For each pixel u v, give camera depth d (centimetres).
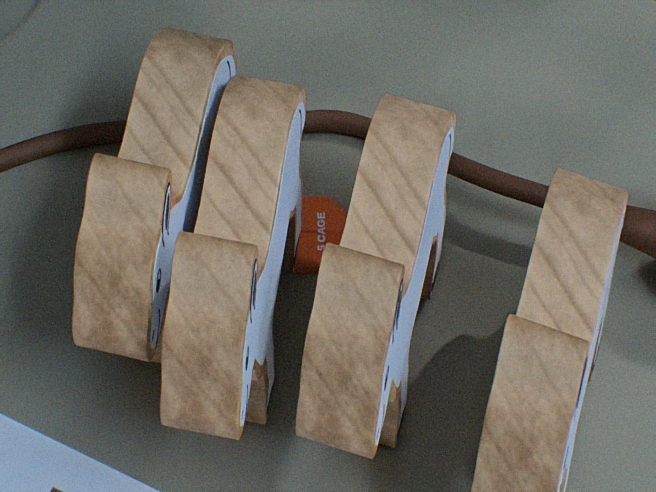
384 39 53.8
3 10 54.3
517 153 51.4
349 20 54.3
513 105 52.4
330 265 39.8
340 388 39.7
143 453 45.6
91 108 52.1
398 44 53.7
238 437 40.8
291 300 48.3
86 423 46.1
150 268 40.7
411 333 44.3
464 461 45.6
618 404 46.6
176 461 45.5
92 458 45.5
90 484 44.9
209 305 40.0
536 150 51.4
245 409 41.3
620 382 47.0
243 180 43.1
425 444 45.8
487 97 52.6
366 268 39.7
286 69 53.1
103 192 41.1
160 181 41.0
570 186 43.3
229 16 54.3
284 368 47.1
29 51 53.4
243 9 54.5
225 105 44.1
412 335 47.7
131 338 41.3
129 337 41.3
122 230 40.9
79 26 54.0
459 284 48.7
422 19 54.3
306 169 50.9
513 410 38.4
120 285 40.9
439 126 44.0
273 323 47.9
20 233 49.5
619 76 53.1
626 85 52.9
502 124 52.0
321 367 39.6
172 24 54.1
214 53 45.5
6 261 49.0
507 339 38.7
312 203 49.9
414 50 53.6
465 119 52.1
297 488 45.1
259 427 46.1
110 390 46.6
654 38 54.0
